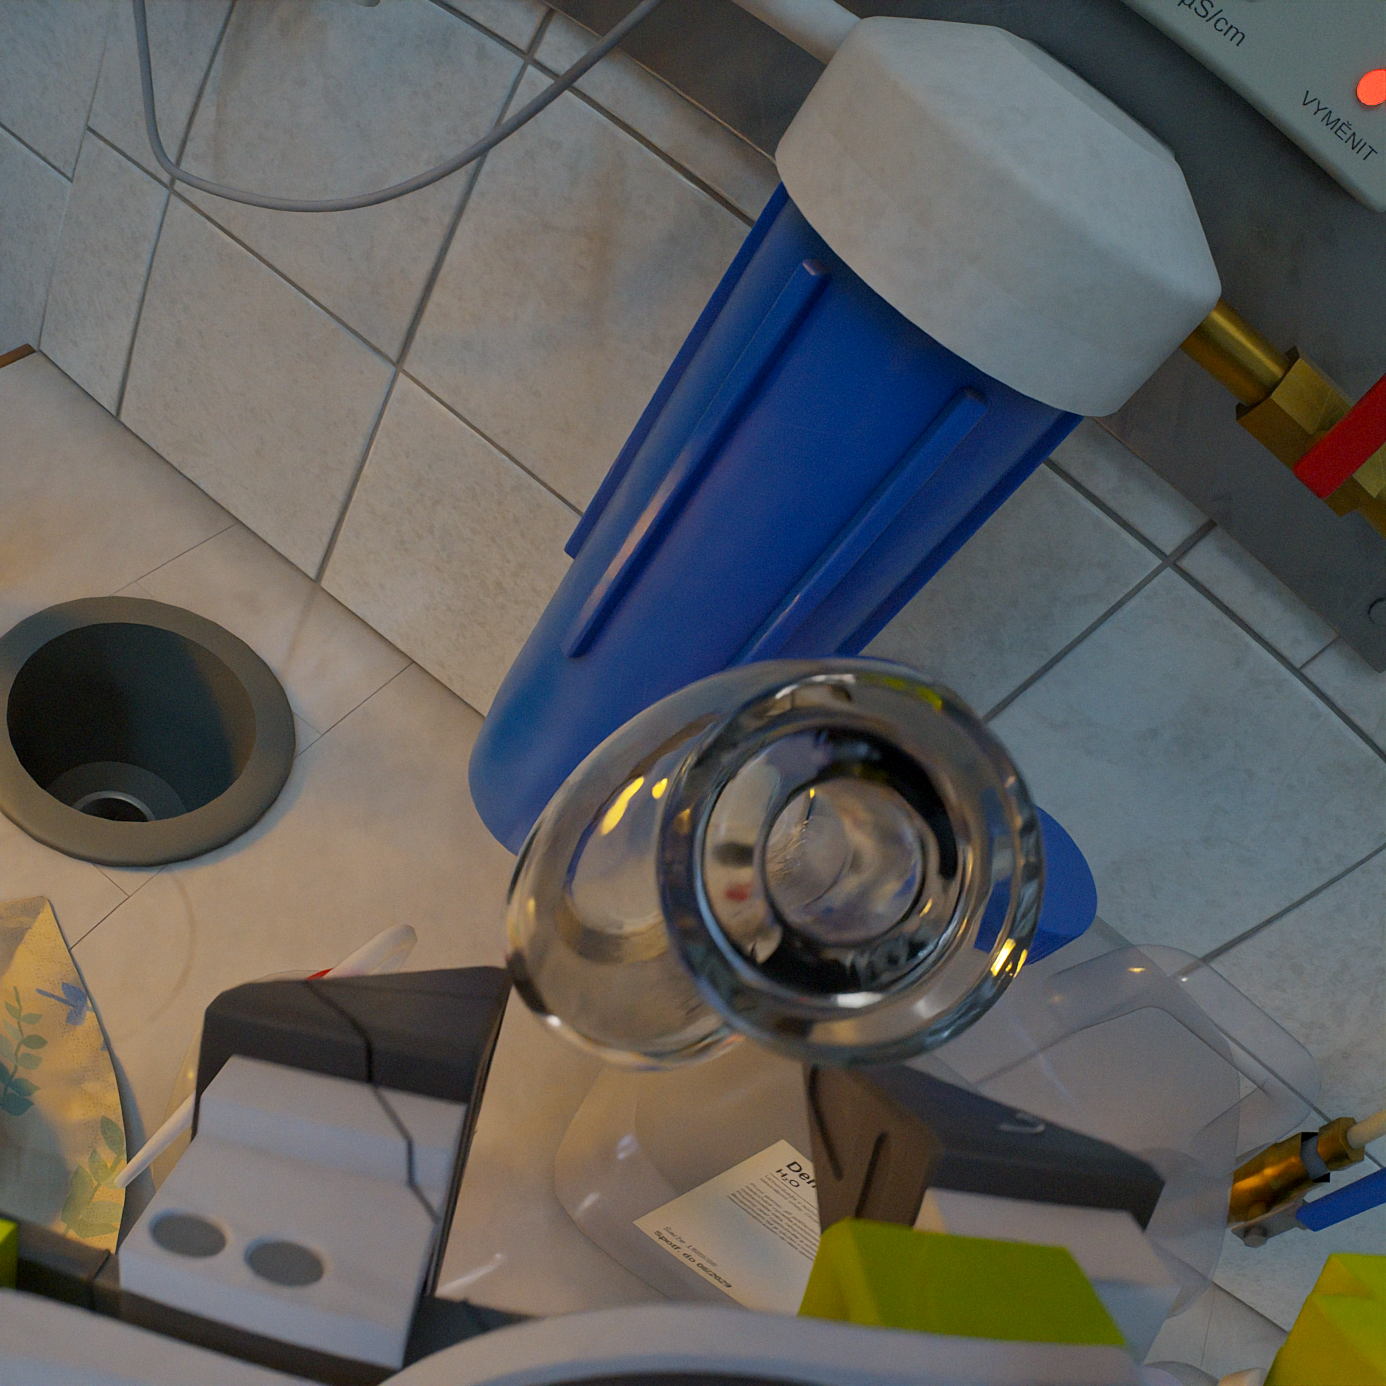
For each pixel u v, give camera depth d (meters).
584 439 0.459
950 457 0.280
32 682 0.478
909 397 0.267
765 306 0.281
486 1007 0.123
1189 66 0.290
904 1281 0.076
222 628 0.528
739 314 0.292
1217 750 0.414
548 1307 0.413
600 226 0.405
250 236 0.474
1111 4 0.289
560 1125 0.464
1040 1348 0.069
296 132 0.436
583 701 0.371
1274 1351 0.576
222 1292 0.070
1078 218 0.222
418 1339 0.076
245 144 0.449
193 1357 0.066
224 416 0.542
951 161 0.225
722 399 0.289
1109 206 0.226
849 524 0.295
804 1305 0.083
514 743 0.406
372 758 0.531
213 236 0.483
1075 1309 0.076
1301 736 0.396
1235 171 0.302
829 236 0.249
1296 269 0.309
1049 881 0.318
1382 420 0.237
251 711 0.510
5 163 0.512
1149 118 0.305
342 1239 0.080
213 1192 0.081
